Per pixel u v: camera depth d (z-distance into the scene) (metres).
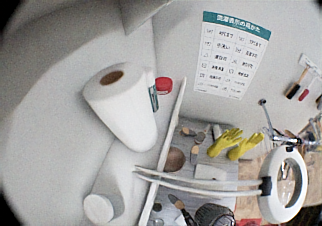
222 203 0.414
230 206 0.393
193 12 0.285
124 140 0.207
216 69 0.455
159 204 0.438
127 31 0.224
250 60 0.357
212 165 0.568
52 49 0.078
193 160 0.582
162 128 0.315
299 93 0.325
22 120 0.051
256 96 0.487
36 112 0.076
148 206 0.169
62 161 0.123
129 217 0.160
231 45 0.342
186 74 0.529
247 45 0.313
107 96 0.116
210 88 0.552
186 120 0.782
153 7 0.165
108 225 0.136
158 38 0.408
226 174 0.522
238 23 0.260
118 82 0.133
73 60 0.125
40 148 0.081
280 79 0.346
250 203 0.860
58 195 0.093
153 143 0.272
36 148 0.073
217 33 0.325
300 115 0.416
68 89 0.131
